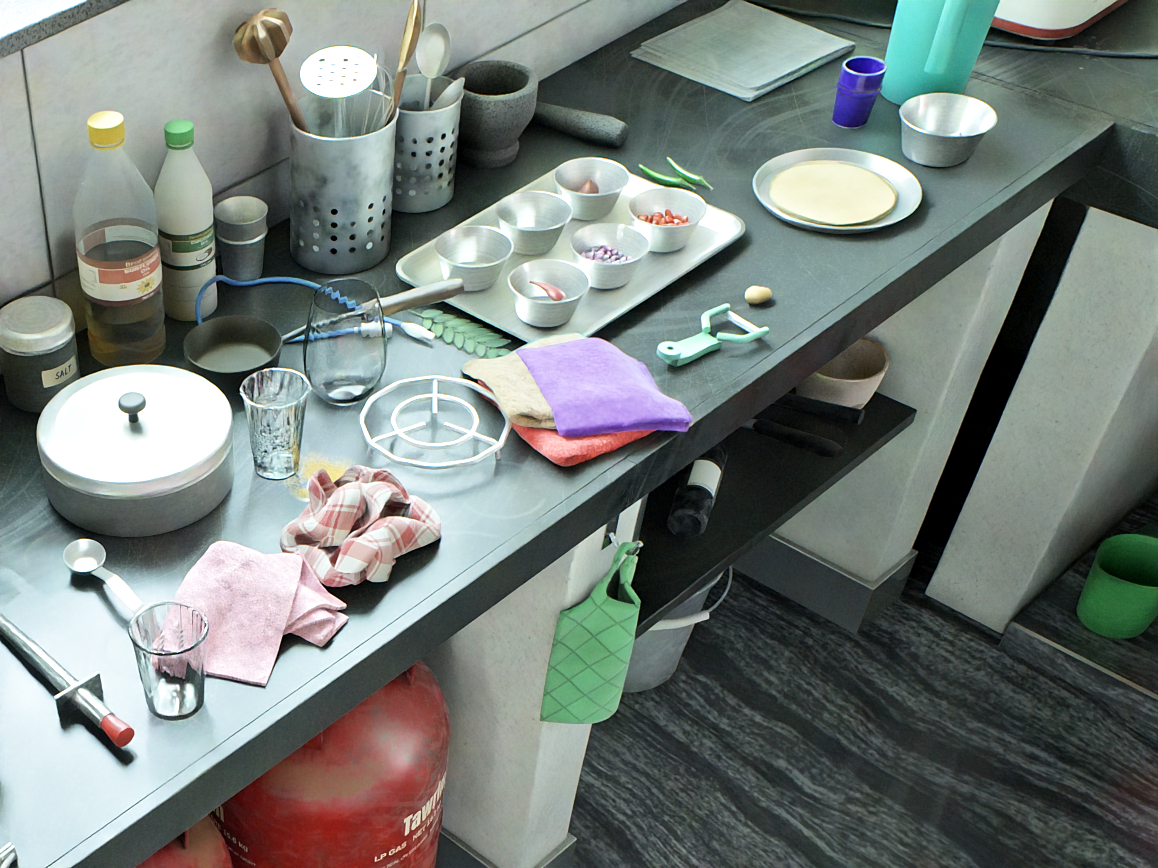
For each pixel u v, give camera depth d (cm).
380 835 180.1
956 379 212.5
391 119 170.0
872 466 228.4
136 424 152.4
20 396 166.1
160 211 167.1
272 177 183.5
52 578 149.3
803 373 168.1
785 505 206.6
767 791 227.6
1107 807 220.6
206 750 132.8
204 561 142.6
